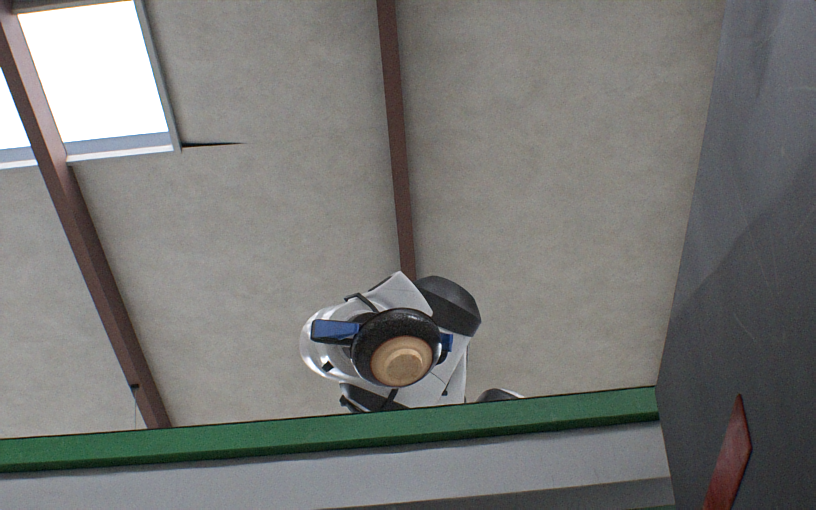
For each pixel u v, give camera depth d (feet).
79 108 18.728
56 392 24.162
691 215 2.368
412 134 19.403
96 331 22.747
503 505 3.415
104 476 3.433
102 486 3.417
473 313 5.479
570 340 23.965
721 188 2.124
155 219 20.345
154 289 21.863
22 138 19.165
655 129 19.544
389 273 22.042
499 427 3.437
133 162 19.269
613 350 24.396
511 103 18.912
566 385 25.209
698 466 2.480
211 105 18.501
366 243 21.284
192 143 19.219
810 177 1.642
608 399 3.467
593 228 21.296
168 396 24.695
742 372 2.086
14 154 19.174
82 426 25.153
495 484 3.383
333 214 20.577
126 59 18.041
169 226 20.497
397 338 4.596
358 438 3.434
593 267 22.196
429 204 20.695
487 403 3.475
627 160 20.038
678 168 20.342
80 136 19.200
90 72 18.175
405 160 18.847
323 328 4.760
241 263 21.334
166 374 24.059
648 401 3.458
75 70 18.116
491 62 18.245
